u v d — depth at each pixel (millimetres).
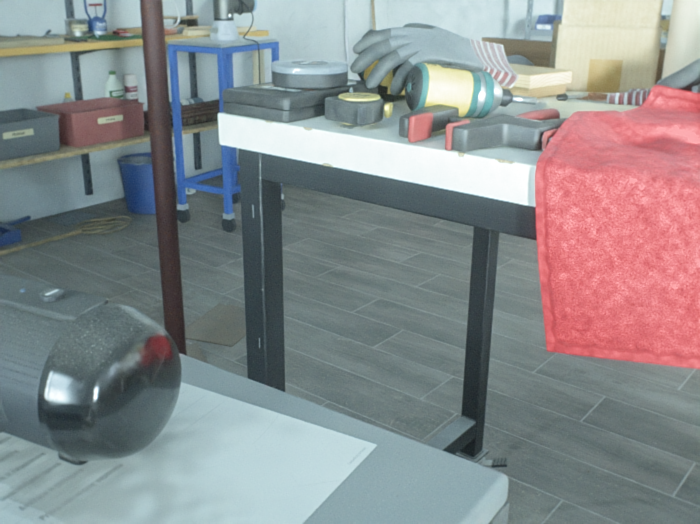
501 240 3576
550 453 1999
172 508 415
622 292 726
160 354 433
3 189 3646
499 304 2889
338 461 456
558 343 781
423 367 2424
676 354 710
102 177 4051
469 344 1661
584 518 1762
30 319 428
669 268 693
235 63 4588
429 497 427
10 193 3677
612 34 1183
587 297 748
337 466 451
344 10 5173
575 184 724
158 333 436
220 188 3588
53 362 405
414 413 2172
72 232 3571
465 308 2851
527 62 1408
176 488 431
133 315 435
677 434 2087
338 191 936
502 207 805
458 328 2691
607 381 2354
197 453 462
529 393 2282
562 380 2357
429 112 847
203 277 3109
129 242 3495
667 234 686
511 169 769
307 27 4997
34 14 3577
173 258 2209
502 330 2680
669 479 1901
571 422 2137
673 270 691
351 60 5412
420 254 3389
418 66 955
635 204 695
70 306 431
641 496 1839
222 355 2485
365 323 2721
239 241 3524
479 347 1647
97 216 3853
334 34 5215
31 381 409
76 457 425
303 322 2724
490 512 431
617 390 2304
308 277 3121
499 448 2017
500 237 3616
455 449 1651
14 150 3215
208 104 4038
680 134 804
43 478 438
